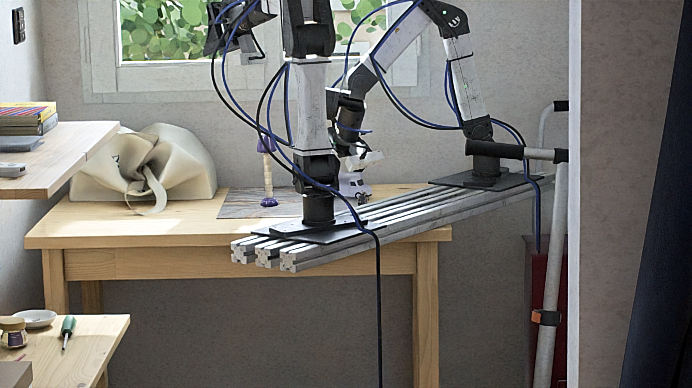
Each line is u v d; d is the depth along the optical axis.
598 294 1.266
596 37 1.224
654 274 1.123
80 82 3.734
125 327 3.038
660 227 1.121
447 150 3.756
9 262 3.327
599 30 1.223
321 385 3.879
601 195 1.250
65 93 3.740
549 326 3.019
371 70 3.431
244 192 3.661
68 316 2.996
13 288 3.359
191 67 3.678
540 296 3.461
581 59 1.228
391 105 3.736
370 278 3.822
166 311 3.846
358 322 3.845
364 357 3.863
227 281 3.828
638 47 1.225
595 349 1.275
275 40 3.662
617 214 1.253
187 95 3.733
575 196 1.276
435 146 3.755
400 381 3.874
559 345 3.492
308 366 3.869
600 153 1.243
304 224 3.041
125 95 3.735
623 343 1.274
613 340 1.274
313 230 3.007
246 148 3.761
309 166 3.013
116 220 3.392
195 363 3.872
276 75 3.010
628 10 1.220
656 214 1.131
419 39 3.649
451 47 3.437
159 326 3.854
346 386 3.879
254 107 3.741
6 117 2.791
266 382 3.879
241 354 3.865
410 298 3.831
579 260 1.261
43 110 2.848
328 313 3.841
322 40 2.983
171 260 3.296
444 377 3.871
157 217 3.413
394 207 3.263
